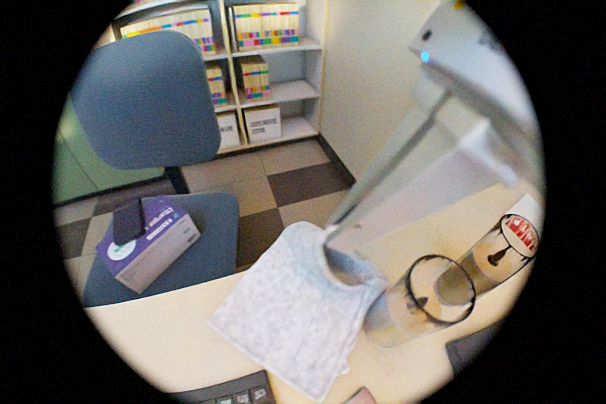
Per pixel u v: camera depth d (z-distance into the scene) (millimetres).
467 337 225
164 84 501
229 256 598
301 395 209
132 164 630
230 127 1498
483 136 61
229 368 226
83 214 1267
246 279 293
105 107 506
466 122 65
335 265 282
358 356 237
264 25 1135
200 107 555
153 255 501
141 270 483
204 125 587
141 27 926
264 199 1379
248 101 1411
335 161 1569
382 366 228
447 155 73
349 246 136
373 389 211
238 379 211
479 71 61
